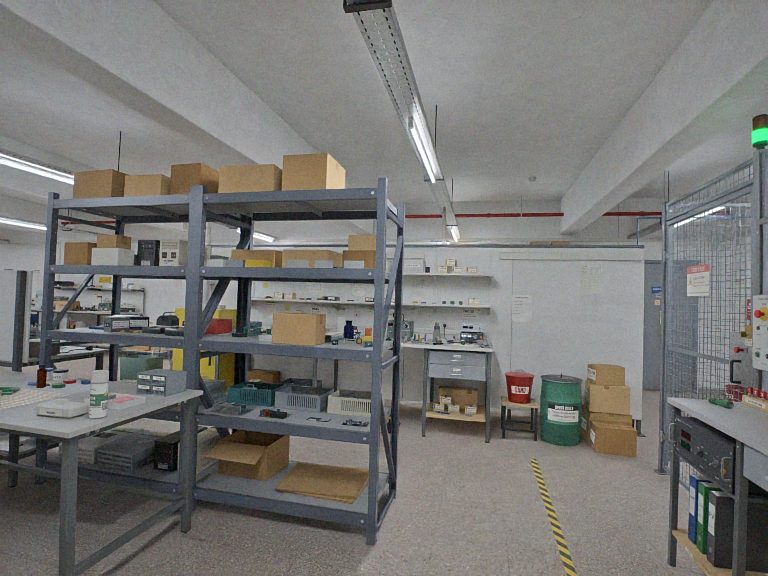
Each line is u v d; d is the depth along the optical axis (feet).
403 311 15.719
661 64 9.712
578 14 8.148
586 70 10.118
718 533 5.778
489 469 10.686
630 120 11.958
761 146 7.083
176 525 7.588
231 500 7.867
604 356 14.182
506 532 7.728
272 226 26.585
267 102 12.379
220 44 9.522
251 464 8.101
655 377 21.358
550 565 6.754
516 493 9.355
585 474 10.498
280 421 7.829
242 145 11.283
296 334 7.859
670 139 9.369
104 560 6.477
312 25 8.776
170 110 8.688
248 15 8.498
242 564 6.549
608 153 14.056
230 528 7.569
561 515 8.403
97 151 17.049
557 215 21.729
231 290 17.511
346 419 8.105
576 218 18.714
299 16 8.498
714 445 5.600
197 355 8.171
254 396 8.915
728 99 7.437
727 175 8.104
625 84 10.681
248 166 8.423
